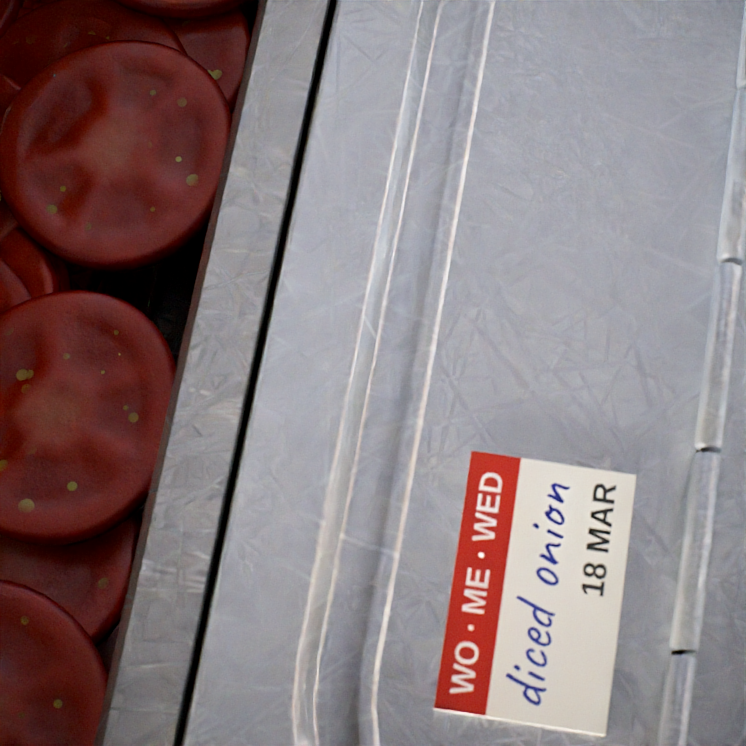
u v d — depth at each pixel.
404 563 0.327
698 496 0.322
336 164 0.348
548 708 0.317
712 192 0.352
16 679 0.382
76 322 0.409
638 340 0.341
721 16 0.365
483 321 0.343
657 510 0.330
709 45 0.363
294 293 0.339
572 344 0.341
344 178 0.347
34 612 0.387
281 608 0.320
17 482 0.397
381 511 0.330
